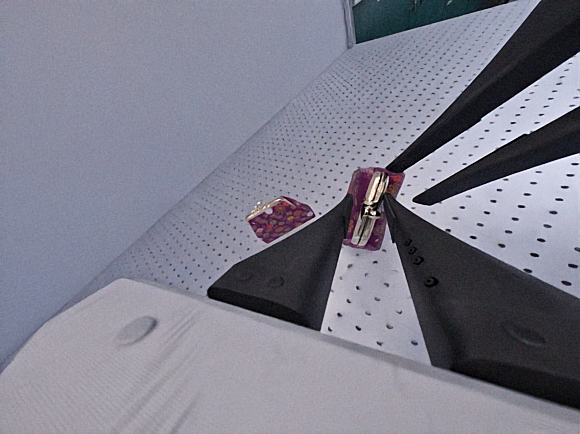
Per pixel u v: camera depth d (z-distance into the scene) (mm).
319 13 624
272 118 678
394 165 148
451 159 306
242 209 440
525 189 240
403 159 143
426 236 65
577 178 226
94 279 511
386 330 212
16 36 285
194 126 515
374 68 597
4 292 403
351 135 443
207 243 418
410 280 58
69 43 319
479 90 103
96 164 412
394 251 258
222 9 442
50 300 467
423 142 129
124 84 386
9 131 318
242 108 588
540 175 243
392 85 500
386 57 610
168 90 440
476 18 534
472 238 240
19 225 374
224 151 612
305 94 689
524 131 286
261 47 544
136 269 464
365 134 426
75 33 319
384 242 270
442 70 454
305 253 62
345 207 116
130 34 361
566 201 217
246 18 484
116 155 429
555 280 185
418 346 195
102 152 410
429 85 439
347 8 684
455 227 246
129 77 387
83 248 466
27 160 345
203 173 596
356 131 445
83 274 492
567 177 230
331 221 90
